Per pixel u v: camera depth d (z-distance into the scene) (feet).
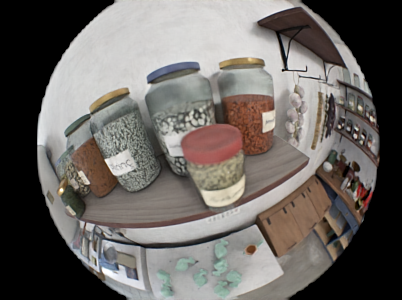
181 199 0.594
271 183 0.563
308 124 1.549
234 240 1.971
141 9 0.287
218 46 0.769
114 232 1.418
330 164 2.419
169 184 0.712
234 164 0.391
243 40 0.763
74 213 0.282
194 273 1.286
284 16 0.277
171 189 0.670
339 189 1.579
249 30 0.697
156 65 0.735
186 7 0.442
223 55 0.824
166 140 0.605
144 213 0.516
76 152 0.402
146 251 1.733
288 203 2.409
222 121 1.129
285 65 0.932
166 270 1.303
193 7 0.456
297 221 1.913
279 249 1.522
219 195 0.407
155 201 0.595
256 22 0.630
